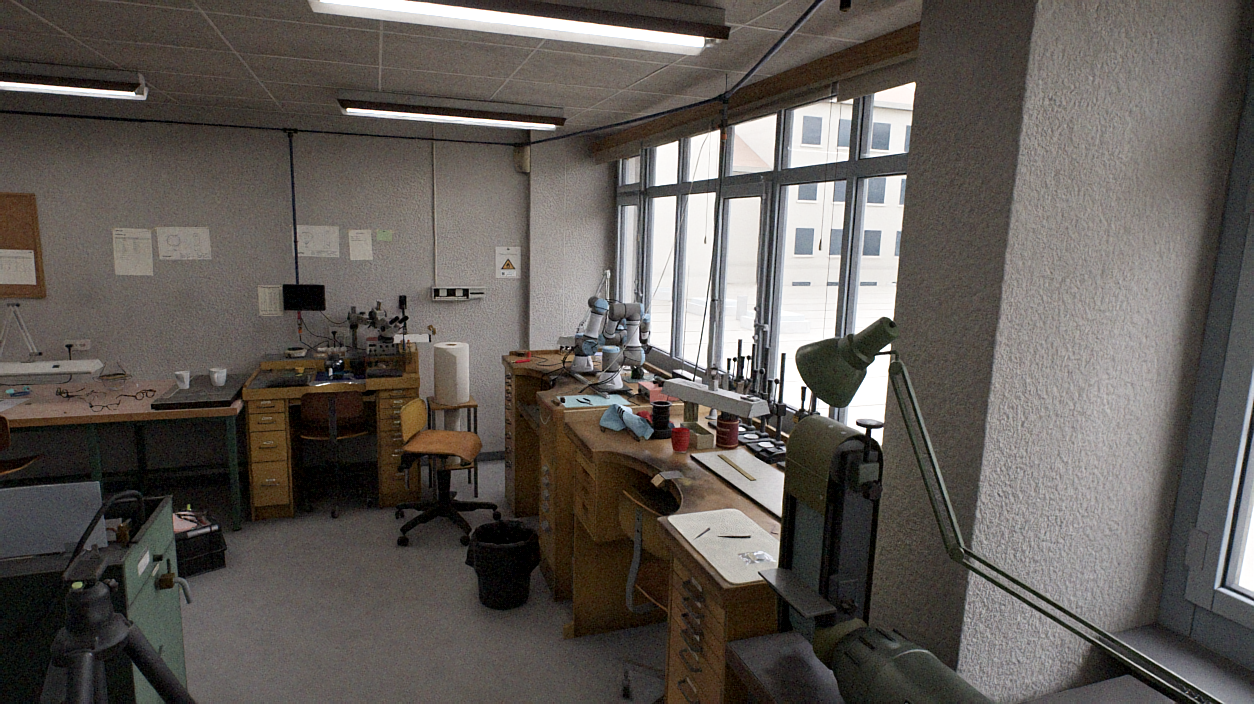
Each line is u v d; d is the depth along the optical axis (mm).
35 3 2368
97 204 4333
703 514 2059
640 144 4431
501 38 2643
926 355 1452
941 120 1396
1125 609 1655
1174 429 1606
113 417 3735
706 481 2344
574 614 3087
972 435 1345
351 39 2717
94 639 1189
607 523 2702
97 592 1204
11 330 4295
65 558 1884
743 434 2867
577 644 3059
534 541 3338
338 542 3972
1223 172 1518
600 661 2943
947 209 1387
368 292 4940
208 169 4497
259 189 4611
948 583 1413
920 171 1453
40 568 1827
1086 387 1388
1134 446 1570
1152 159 1441
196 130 4441
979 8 1301
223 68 3304
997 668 1438
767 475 2383
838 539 1412
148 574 2066
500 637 3096
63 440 4480
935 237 1419
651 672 2664
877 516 1439
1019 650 1451
